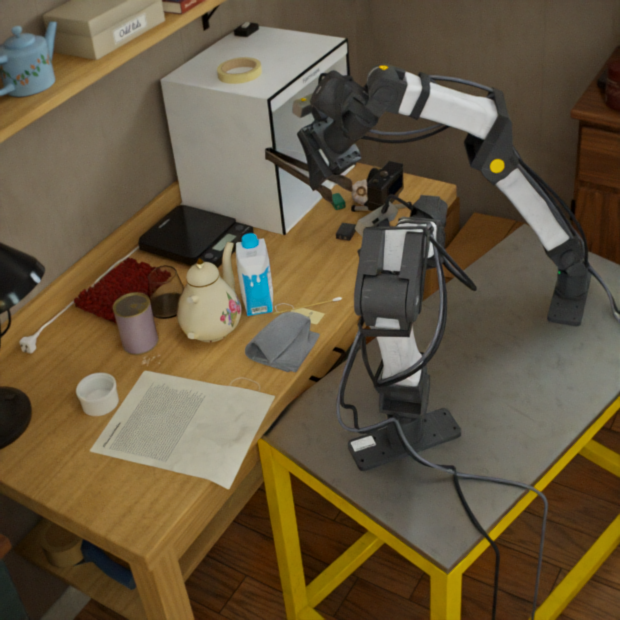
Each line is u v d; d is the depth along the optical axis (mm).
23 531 2059
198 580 2344
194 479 1562
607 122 2178
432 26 2794
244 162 2056
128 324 1786
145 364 1806
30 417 1704
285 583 1954
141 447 1630
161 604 1581
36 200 1853
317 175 1788
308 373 1777
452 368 1784
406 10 2811
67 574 1971
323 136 1743
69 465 1611
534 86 2721
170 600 1594
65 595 2237
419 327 1888
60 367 1822
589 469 2508
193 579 2347
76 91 1631
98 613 2287
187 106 2055
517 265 2022
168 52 2092
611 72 2152
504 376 1753
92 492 1558
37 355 1858
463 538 1471
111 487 1563
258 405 1688
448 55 2820
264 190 2070
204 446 1619
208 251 2045
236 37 2209
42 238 1895
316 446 1658
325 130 1742
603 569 2252
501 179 1717
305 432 1687
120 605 1899
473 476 1561
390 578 2298
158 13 1804
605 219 2354
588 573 2006
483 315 1899
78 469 1602
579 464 2526
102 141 1979
